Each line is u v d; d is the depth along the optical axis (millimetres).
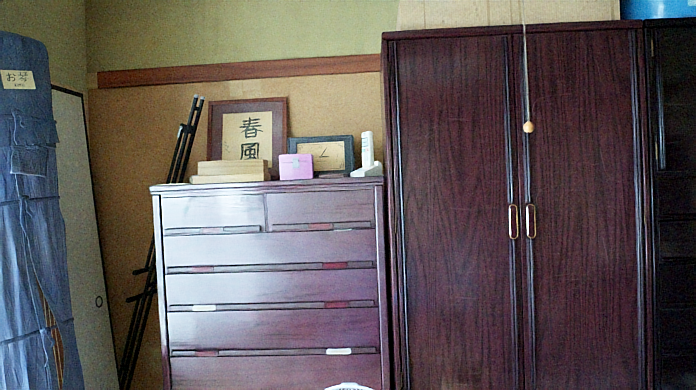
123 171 2228
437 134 1562
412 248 1574
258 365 1769
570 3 1568
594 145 1535
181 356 1794
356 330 1746
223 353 1760
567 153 1540
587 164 1537
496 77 1548
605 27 1520
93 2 2221
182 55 2201
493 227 1558
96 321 1998
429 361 1579
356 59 2135
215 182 1792
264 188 1745
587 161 1537
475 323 1568
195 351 1768
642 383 1535
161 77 2186
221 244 1768
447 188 1564
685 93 1515
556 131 1541
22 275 1418
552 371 1557
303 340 1757
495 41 1546
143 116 2217
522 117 1540
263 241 1758
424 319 1577
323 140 1945
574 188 1541
